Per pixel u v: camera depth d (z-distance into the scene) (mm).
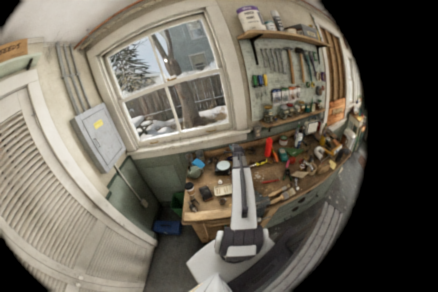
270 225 724
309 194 460
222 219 566
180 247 1053
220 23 589
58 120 546
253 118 871
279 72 623
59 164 506
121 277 472
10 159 195
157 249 1082
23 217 152
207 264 279
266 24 420
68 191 510
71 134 690
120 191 1041
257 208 435
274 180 605
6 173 147
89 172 713
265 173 701
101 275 352
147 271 768
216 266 257
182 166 1253
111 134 996
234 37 633
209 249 342
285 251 148
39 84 386
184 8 573
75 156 634
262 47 592
